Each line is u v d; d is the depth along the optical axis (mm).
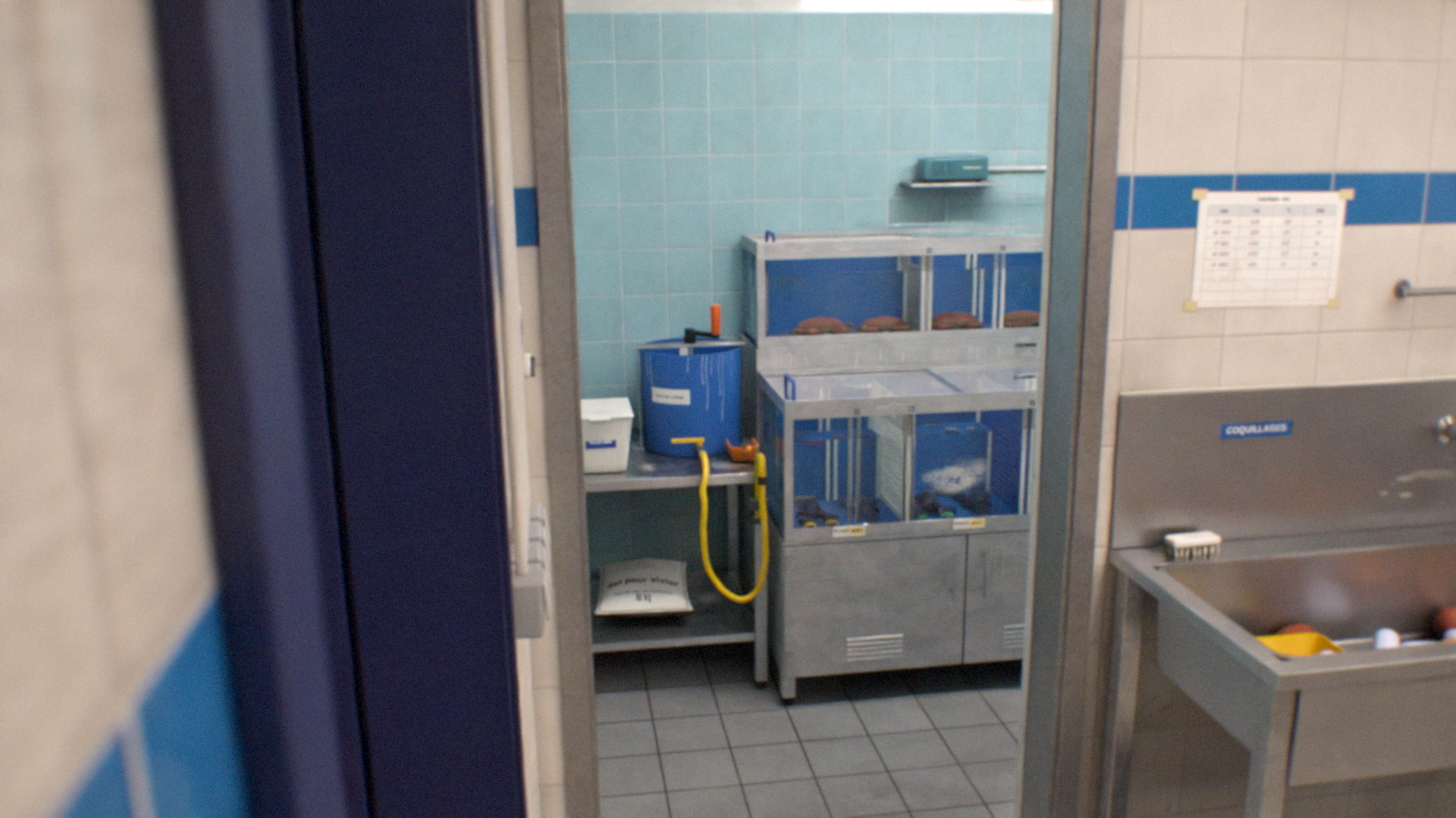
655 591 3710
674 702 3604
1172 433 2217
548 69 1912
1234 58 2079
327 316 1195
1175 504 2253
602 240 3899
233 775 254
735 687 3695
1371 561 2228
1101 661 2323
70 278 180
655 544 4168
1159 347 2186
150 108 221
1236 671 1900
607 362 3995
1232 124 2106
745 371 3951
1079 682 2314
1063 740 2339
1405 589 2251
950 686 3673
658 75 3802
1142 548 2256
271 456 255
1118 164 2094
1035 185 4060
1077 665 2304
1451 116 2162
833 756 3277
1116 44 2031
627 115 3818
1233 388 2222
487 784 1338
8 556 155
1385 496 2316
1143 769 2397
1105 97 2050
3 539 154
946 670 3782
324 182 1164
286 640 259
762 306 3683
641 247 3922
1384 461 2297
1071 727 2335
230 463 242
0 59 159
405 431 1232
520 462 1440
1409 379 2272
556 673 2168
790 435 3340
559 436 2055
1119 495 2231
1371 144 2153
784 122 3893
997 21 3912
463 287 1207
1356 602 2241
